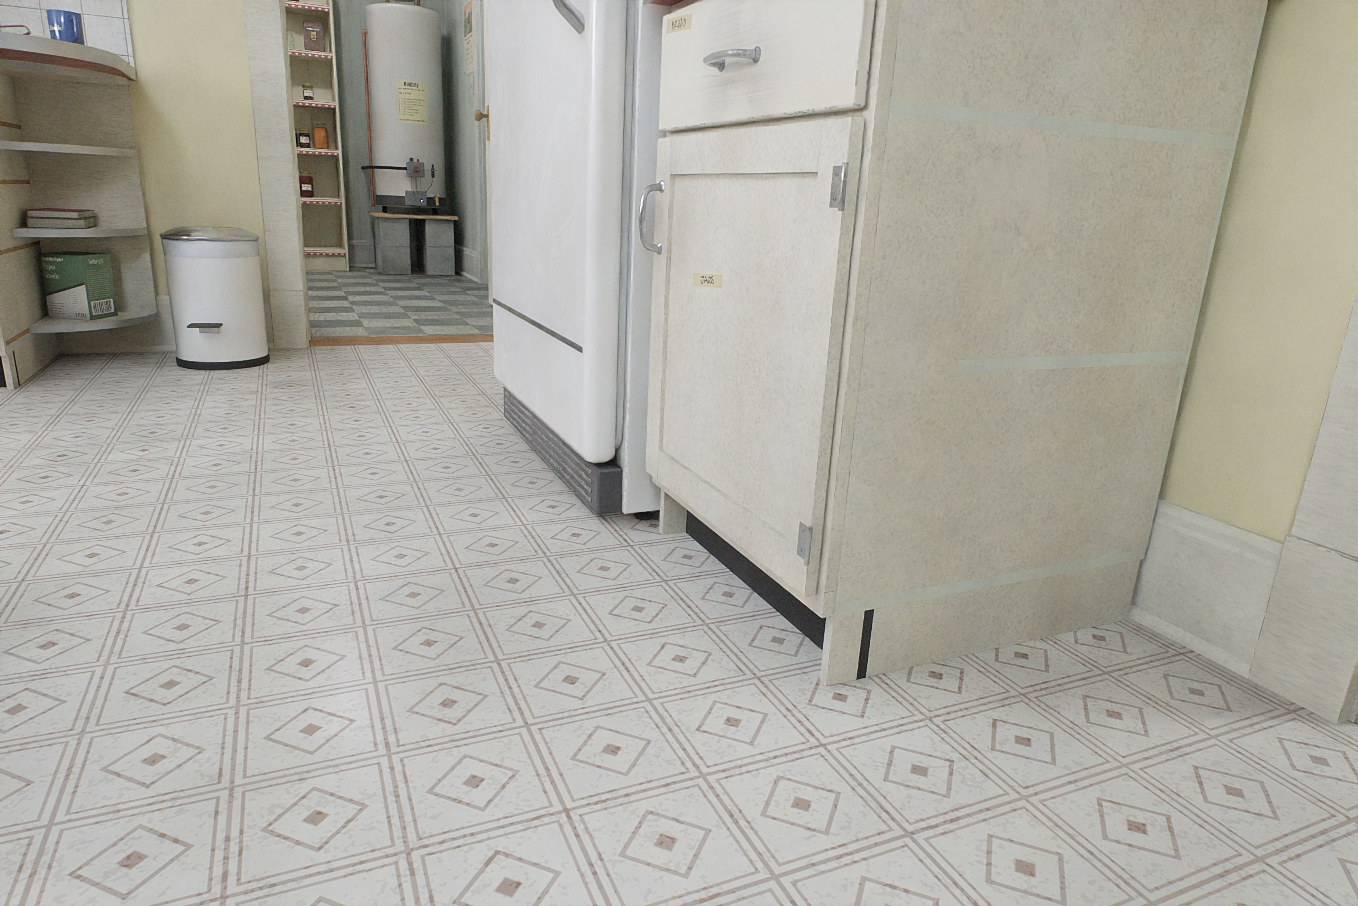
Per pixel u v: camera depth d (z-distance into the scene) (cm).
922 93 90.4
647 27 133.6
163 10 272.0
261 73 285.9
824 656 109.0
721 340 121.8
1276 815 89.2
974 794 90.3
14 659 106.7
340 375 272.4
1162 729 103.4
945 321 100.4
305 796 85.4
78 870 75.0
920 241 95.7
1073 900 76.9
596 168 137.2
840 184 90.8
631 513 165.7
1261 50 110.5
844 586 105.7
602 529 157.1
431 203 586.5
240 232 269.5
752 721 101.1
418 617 121.8
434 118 575.0
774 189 105.7
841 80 90.3
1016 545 116.4
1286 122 108.4
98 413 216.8
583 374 148.1
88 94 266.8
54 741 91.8
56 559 134.6
